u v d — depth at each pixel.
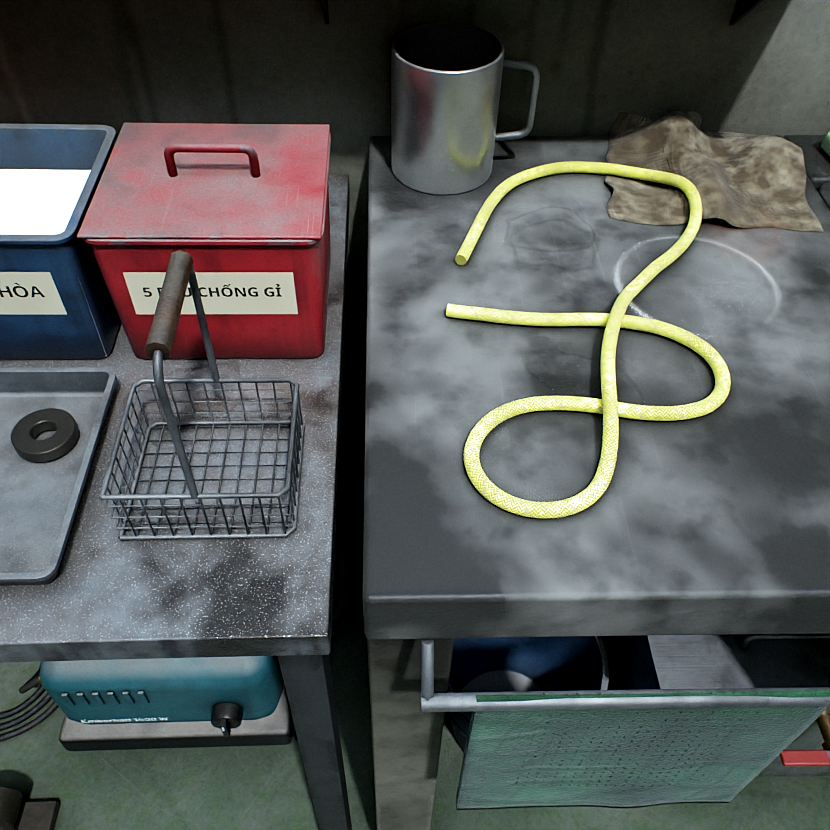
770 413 0.636
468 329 0.696
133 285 0.660
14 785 1.195
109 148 0.713
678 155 0.861
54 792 1.189
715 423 0.628
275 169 0.689
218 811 1.175
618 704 0.575
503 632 0.558
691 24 0.837
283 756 1.228
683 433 0.620
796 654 0.968
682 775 0.700
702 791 0.734
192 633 0.555
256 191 0.666
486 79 0.753
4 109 0.885
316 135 0.728
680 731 0.620
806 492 0.585
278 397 0.706
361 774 1.212
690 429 0.623
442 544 0.549
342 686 1.302
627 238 0.789
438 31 0.811
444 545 0.548
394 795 0.925
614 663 1.136
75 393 0.700
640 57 0.861
